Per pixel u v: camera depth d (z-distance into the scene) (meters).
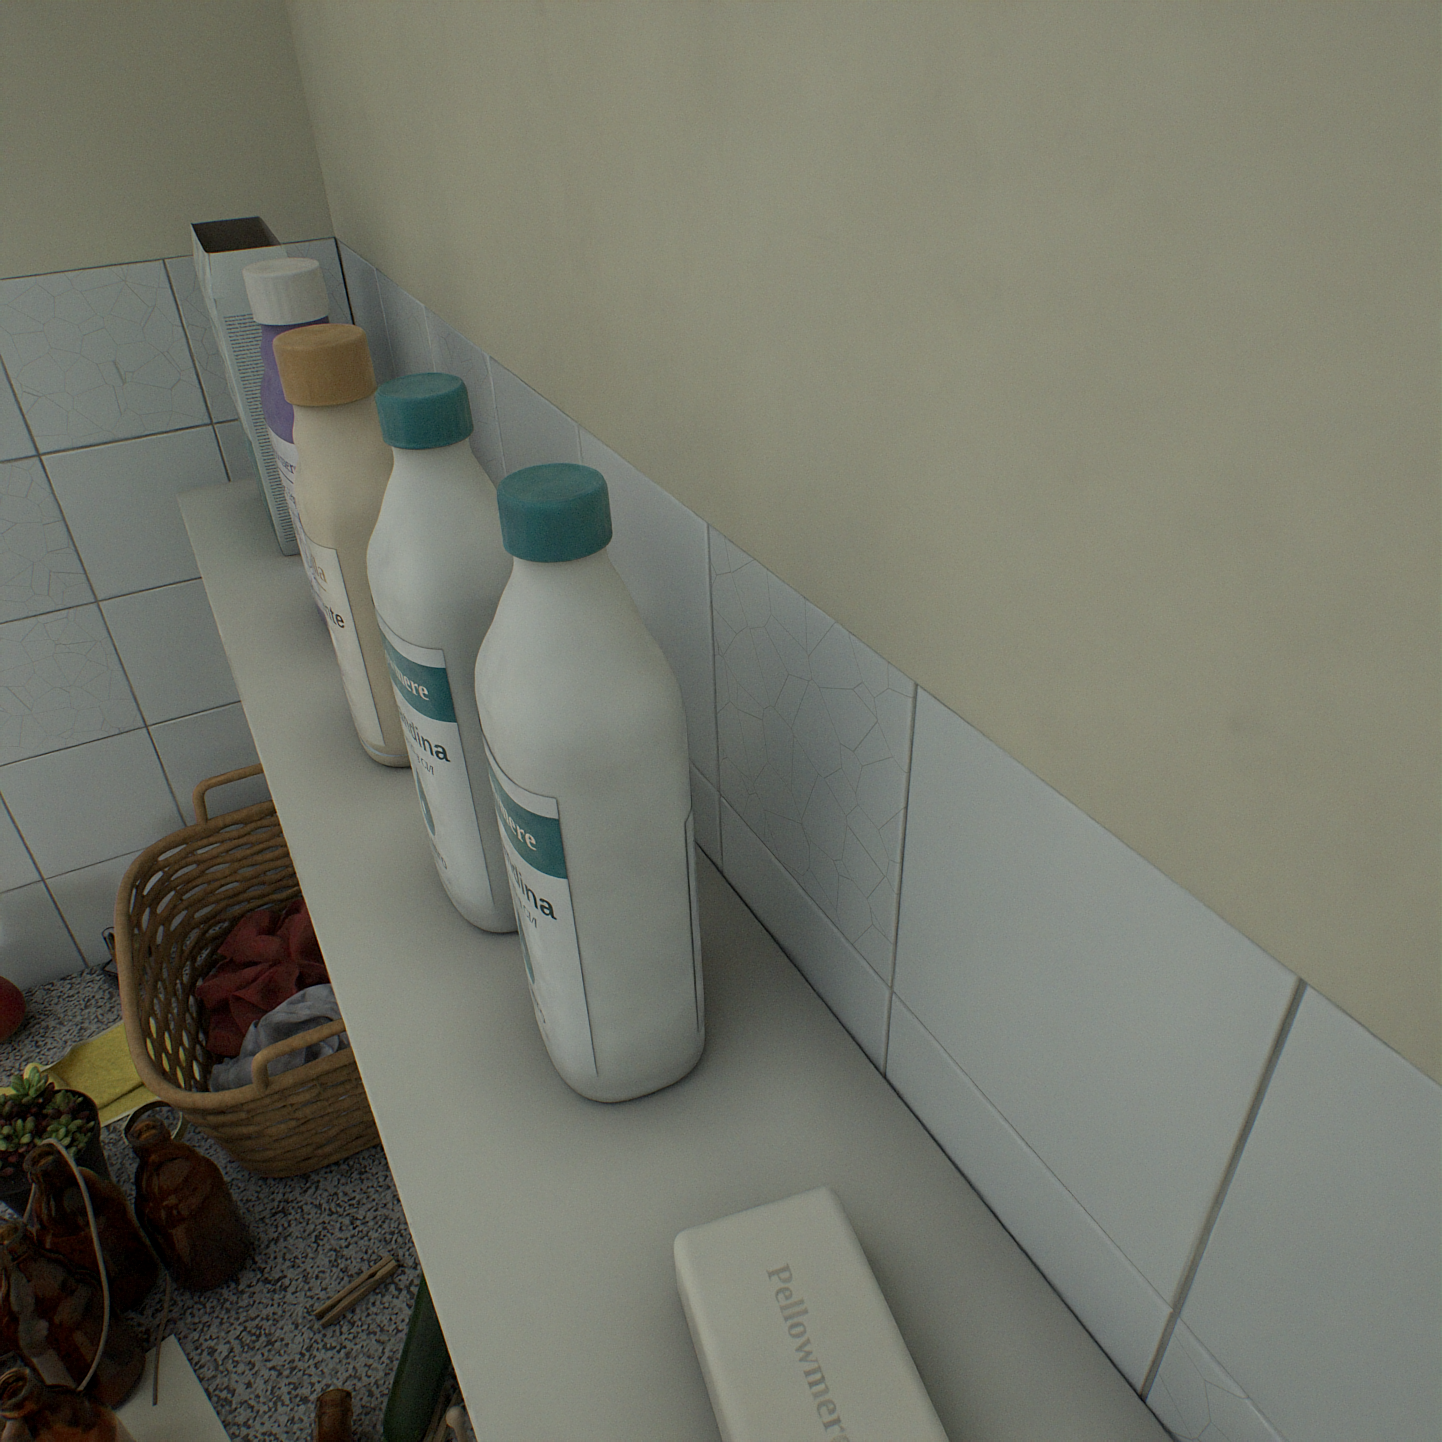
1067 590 0.288
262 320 0.691
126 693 1.147
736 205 0.379
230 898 1.238
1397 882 0.226
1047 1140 0.377
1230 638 0.246
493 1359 0.386
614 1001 0.431
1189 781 0.270
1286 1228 0.285
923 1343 0.385
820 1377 0.343
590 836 0.383
